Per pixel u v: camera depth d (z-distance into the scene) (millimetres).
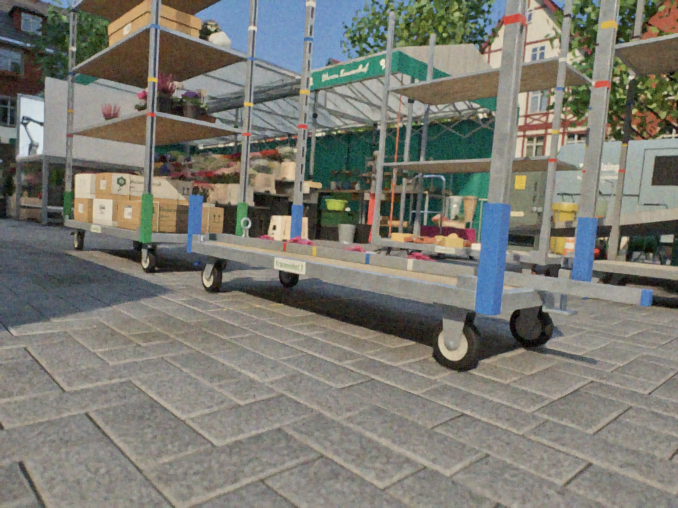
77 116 5891
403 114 8922
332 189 9814
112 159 6226
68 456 631
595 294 1038
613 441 800
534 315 1391
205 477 605
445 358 1149
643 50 2524
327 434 750
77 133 3141
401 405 898
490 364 1207
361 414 837
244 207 2637
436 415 862
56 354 1043
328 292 2200
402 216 6244
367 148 10087
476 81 3257
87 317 1395
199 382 935
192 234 1925
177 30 2428
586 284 1050
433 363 1185
